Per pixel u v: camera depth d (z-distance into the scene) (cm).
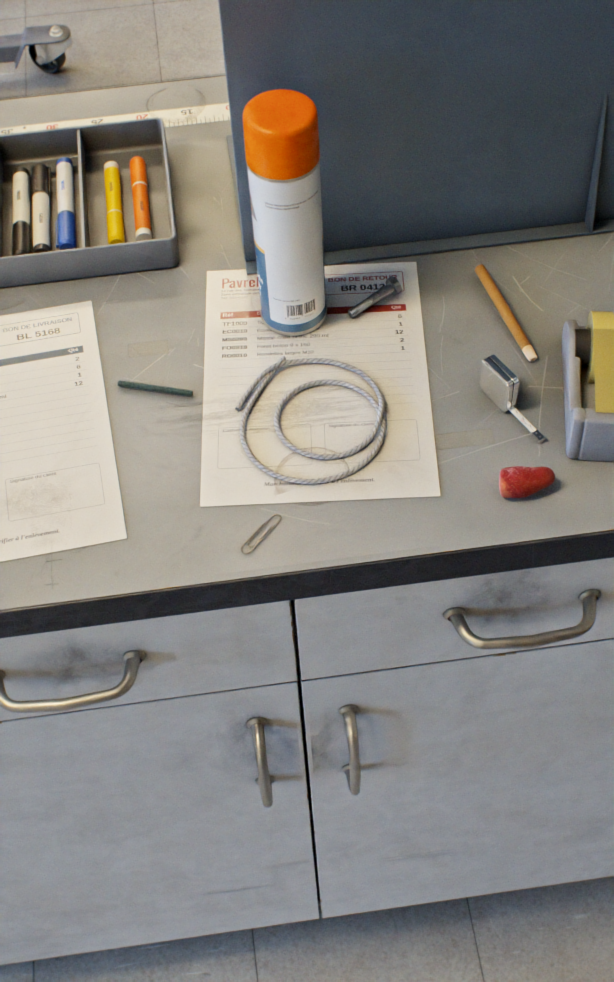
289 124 117.0
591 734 153.5
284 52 122.8
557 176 138.0
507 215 141.1
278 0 118.7
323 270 131.8
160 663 130.2
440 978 188.6
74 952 182.1
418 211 139.1
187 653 129.5
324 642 131.2
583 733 153.0
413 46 124.1
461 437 126.8
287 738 144.8
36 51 310.9
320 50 123.1
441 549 119.3
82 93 159.8
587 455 123.9
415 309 136.9
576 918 193.0
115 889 168.4
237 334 135.6
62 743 139.3
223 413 129.4
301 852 167.3
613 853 180.7
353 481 124.0
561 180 138.5
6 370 133.6
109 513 122.7
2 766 141.3
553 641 128.0
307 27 121.1
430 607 129.0
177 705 136.6
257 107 118.6
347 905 182.2
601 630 136.4
